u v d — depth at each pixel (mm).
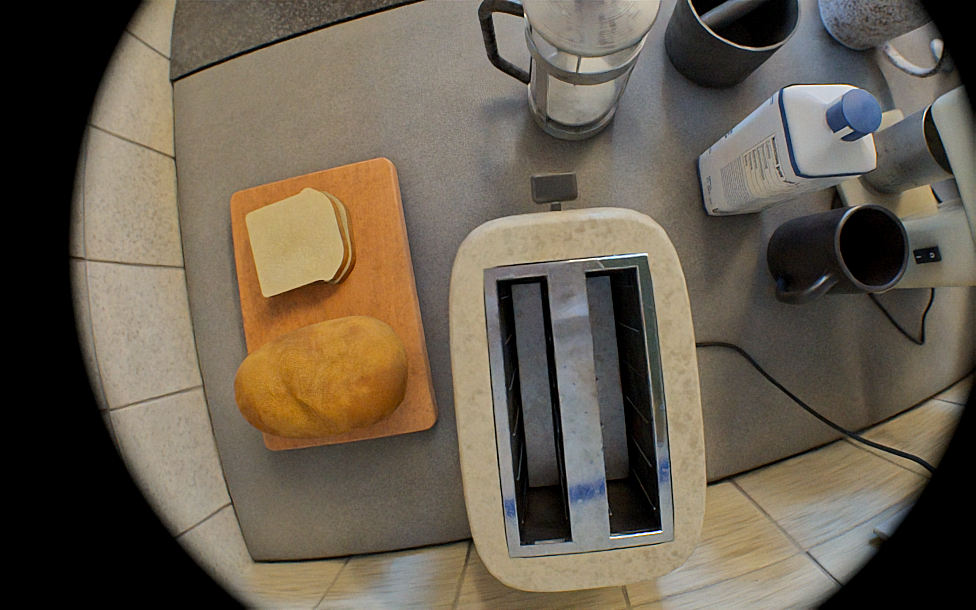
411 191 451
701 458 236
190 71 474
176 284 441
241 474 421
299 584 374
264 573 397
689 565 310
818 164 267
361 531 413
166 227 442
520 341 314
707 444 417
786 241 400
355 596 349
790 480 386
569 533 240
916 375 418
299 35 481
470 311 248
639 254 249
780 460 463
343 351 341
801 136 270
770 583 259
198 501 379
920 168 342
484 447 239
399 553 421
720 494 402
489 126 457
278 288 396
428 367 422
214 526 387
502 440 238
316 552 411
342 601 341
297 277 397
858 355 423
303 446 405
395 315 417
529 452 305
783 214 441
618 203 445
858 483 338
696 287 435
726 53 378
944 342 421
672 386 241
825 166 267
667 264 248
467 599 327
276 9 480
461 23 471
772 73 458
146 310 388
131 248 383
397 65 467
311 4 479
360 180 433
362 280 422
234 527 417
